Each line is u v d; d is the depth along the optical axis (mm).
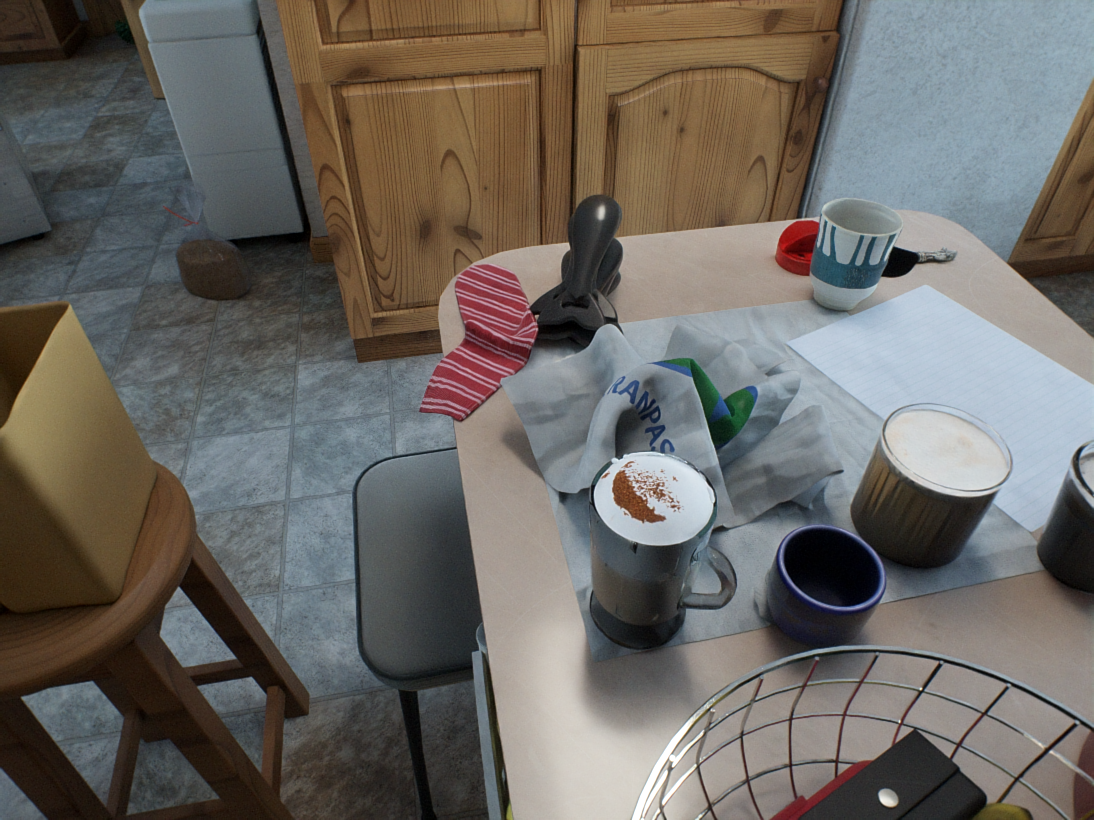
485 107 1670
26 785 924
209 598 1062
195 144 2285
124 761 1187
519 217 1871
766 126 1809
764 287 840
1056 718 480
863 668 507
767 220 2008
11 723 853
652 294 830
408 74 1590
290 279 2441
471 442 665
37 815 1254
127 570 794
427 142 1698
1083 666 507
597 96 1680
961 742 419
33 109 3516
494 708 730
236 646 1168
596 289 757
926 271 864
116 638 759
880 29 1637
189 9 2042
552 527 596
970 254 891
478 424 681
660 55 1645
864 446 659
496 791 626
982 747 467
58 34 3930
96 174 3007
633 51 1628
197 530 1698
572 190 1862
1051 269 2433
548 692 496
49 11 3854
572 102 1731
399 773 1310
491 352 749
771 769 441
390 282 1925
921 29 1654
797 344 761
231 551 1656
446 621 913
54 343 694
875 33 1641
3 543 685
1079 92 1839
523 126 1716
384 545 997
